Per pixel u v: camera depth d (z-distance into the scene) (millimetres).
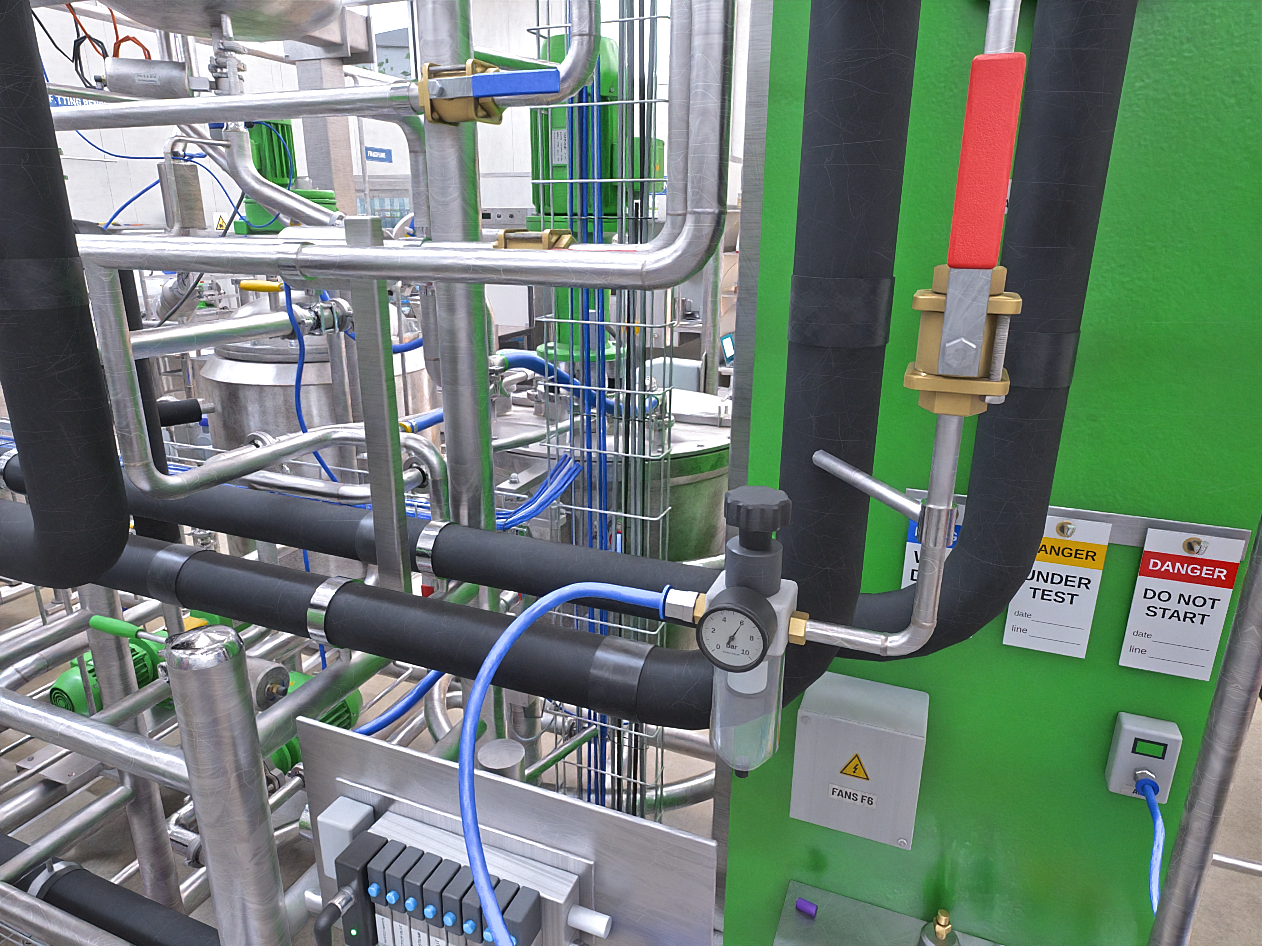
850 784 848
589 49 740
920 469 819
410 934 646
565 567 894
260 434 1325
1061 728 838
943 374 392
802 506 573
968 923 944
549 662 708
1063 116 597
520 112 11242
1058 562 776
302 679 2169
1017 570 706
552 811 631
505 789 644
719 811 1683
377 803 704
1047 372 649
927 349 397
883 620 767
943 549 432
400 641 765
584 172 1153
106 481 641
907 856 951
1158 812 734
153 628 3606
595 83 1083
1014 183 640
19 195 560
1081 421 750
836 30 481
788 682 619
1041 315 638
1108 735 821
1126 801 833
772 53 764
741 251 1341
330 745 713
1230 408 702
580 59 743
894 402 811
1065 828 866
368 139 10203
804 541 579
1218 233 671
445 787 671
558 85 725
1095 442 751
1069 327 641
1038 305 637
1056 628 794
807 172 519
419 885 617
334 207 2320
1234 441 708
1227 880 2258
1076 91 589
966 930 948
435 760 667
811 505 568
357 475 2113
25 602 3841
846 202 504
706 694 649
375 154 10351
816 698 869
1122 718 796
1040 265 629
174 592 875
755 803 1013
